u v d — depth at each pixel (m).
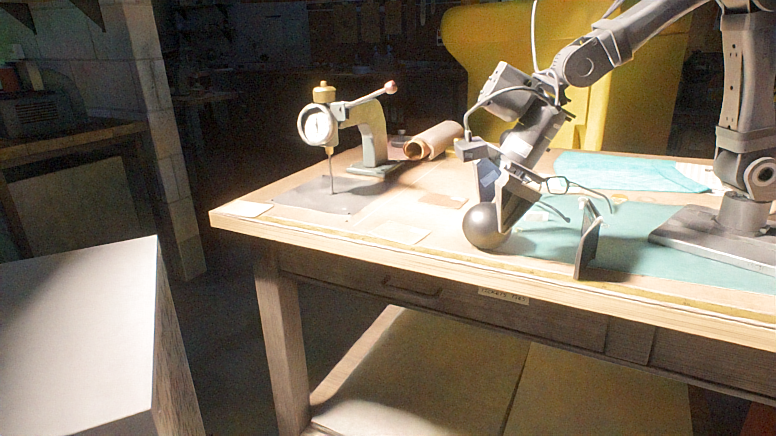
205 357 1.815
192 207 2.338
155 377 0.522
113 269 0.737
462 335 1.522
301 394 1.186
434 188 1.064
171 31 5.557
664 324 0.607
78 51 2.110
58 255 0.792
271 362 1.138
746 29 0.615
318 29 4.737
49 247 1.832
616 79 1.449
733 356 0.640
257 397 1.606
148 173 2.129
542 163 1.235
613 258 0.717
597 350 0.732
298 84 4.190
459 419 1.195
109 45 1.996
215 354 1.830
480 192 0.779
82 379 0.500
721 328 0.576
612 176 1.104
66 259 0.776
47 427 0.440
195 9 5.406
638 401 1.204
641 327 0.683
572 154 1.306
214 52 5.044
